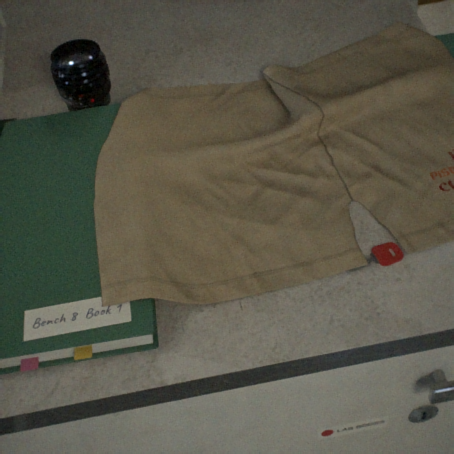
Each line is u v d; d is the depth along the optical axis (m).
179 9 0.929
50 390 0.554
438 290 0.582
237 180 0.692
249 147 0.695
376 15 0.871
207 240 0.642
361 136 0.712
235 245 0.635
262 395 0.679
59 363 0.568
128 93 0.813
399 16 0.864
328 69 0.797
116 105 0.762
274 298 0.593
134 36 0.895
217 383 0.556
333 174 0.684
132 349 0.570
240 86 0.797
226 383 0.558
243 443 0.740
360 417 0.741
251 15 0.900
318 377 0.673
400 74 0.763
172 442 0.715
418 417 0.755
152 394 0.552
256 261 0.620
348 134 0.716
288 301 0.589
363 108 0.728
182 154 0.694
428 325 0.560
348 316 0.573
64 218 0.652
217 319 0.584
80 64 0.746
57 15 0.950
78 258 0.616
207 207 0.671
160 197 0.670
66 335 0.561
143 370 0.558
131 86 0.821
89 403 0.547
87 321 0.568
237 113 0.764
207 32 0.884
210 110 0.772
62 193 0.675
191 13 0.919
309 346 0.558
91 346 0.562
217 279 0.610
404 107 0.736
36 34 0.922
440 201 0.646
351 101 0.714
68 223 0.647
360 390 0.702
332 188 0.671
